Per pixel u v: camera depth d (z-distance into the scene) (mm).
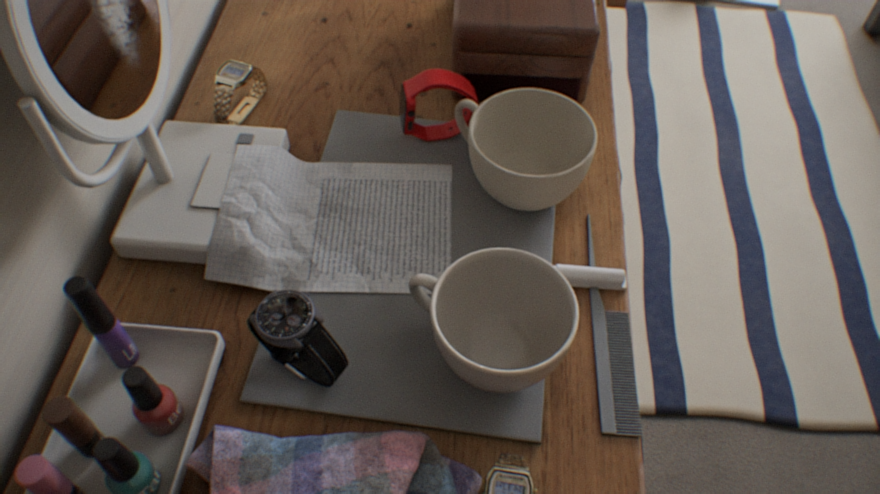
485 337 570
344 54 796
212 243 603
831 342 1560
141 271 618
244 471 490
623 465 520
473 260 541
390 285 606
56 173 568
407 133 687
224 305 598
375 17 837
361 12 843
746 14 2264
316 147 709
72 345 575
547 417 542
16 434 543
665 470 1391
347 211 655
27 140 528
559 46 686
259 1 854
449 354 492
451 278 537
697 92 2046
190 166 657
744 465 1399
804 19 2252
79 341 576
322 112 740
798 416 1453
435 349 571
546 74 713
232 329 584
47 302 569
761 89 2056
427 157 697
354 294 601
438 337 495
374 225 645
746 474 1388
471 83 728
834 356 1539
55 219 571
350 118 729
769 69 2110
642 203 1789
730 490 1369
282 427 535
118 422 531
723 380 1499
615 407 545
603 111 745
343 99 752
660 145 1915
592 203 670
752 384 1494
